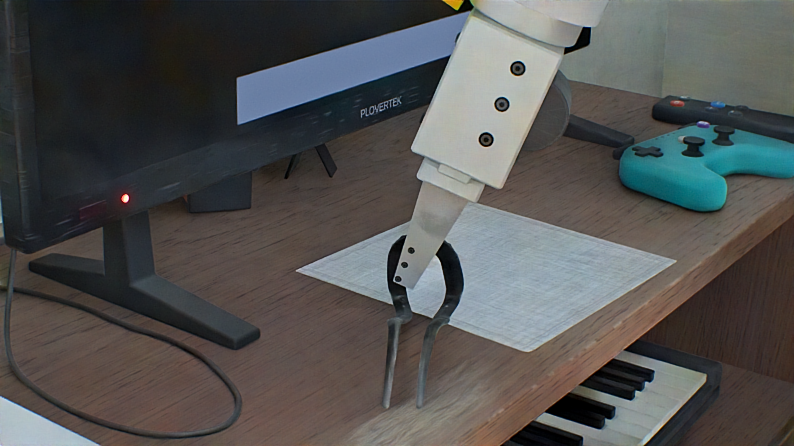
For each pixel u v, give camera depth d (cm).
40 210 69.7
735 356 124.9
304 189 97.8
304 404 67.4
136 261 76.7
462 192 71.4
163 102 75.4
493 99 68.1
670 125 115.3
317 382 69.6
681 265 85.5
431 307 78.5
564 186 99.5
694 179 94.1
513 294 80.5
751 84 176.9
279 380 69.7
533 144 70.5
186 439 63.8
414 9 93.7
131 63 72.6
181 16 74.9
